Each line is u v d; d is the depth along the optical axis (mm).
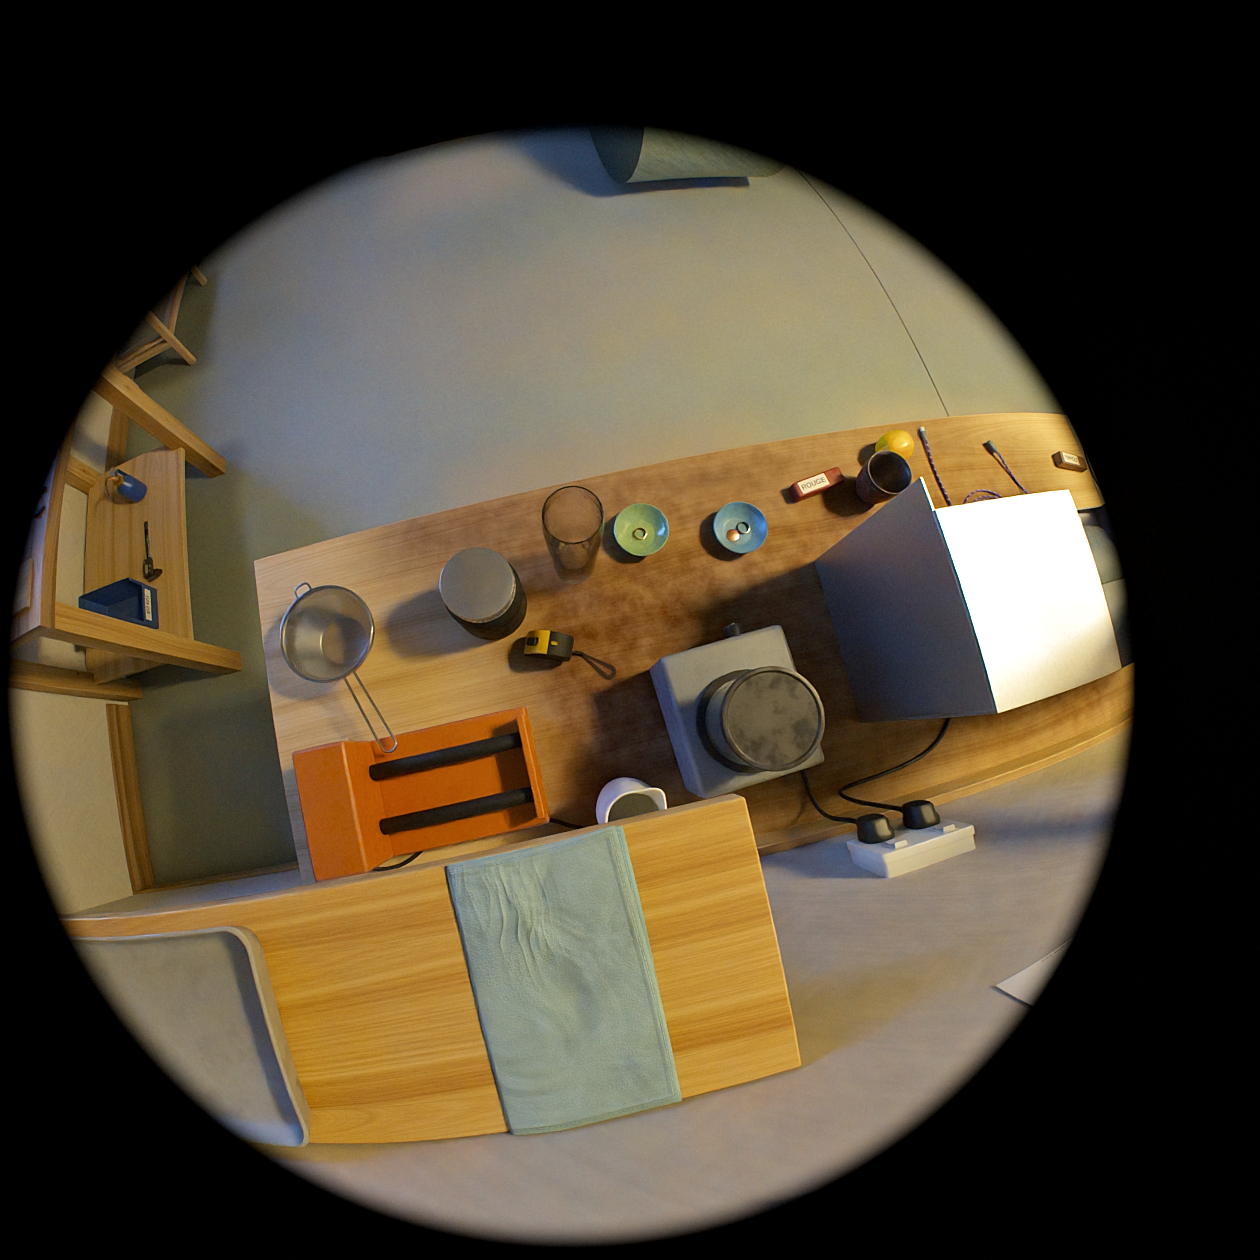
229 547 1730
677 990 253
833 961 350
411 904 262
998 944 294
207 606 1706
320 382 1800
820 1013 292
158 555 1503
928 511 486
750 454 771
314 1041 253
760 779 607
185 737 1653
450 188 1915
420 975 257
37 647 1290
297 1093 236
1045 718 711
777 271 1817
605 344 1786
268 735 1646
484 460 1741
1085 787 506
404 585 760
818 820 697
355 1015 255
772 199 1874
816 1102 218
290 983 257
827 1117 204
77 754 1398
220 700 1665
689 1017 251
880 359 1760
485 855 265
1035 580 465
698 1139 215
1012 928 305
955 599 479
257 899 264
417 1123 247
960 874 423
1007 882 374
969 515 475
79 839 1324
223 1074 247
